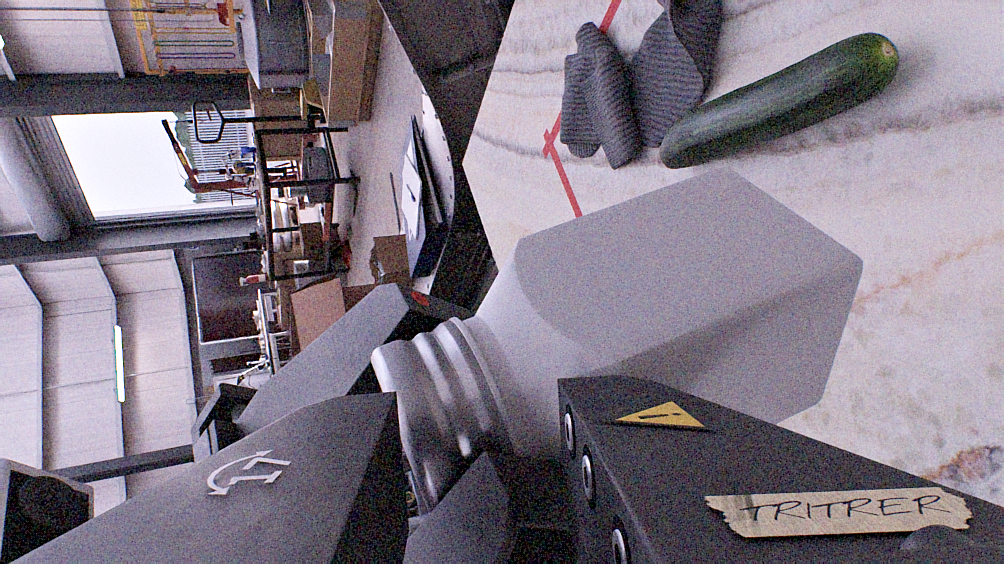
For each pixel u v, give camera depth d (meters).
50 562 0.060
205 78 9.070
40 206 9.958
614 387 0.104
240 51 6.436
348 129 5.647
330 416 0.099
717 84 0.462
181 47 8.778
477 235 2.269
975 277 0.315
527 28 0.721
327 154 5.487
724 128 0.408
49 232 10.504
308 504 0.068
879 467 0.069
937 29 0.315
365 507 0.075
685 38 0.443
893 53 0.320
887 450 0.373
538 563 0.126
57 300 12.755
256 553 0.059
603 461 0.075
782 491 0.064
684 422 0.085
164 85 8.918
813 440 0.077
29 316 12.513
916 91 0.330
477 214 2.214
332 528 0.063
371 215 5.214
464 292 2.684
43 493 0.148
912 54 0.329
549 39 0.678
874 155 0.357
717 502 0.062
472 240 2.353
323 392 0.157
